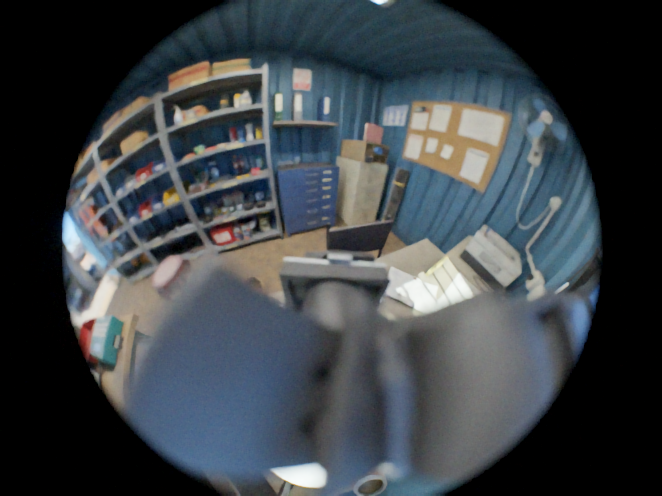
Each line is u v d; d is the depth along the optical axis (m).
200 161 0.965
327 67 0.770
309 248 1.681
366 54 0.553
